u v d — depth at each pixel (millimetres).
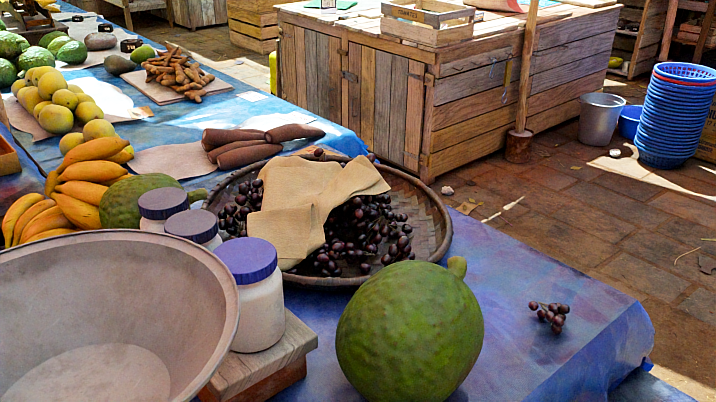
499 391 745
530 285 941
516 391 745
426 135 3028
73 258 528
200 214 721
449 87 2921
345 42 3264
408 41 2884
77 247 528
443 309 654
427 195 1144
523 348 814
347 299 907
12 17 3045
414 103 2995
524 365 786
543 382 760
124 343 522
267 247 675
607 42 3854
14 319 498
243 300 643
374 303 662
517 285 941
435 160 3076
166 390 477
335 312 880
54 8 3516
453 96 2970
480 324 688
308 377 764
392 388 638
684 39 4864
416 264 703
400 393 639
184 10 6245
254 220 981
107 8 6937
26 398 469
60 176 932
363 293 689
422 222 1107
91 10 6829
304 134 1782
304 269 972
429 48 2787
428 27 2893
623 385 912
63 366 500
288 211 972
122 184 828
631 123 3660
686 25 4815
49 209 981
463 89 3004
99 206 834
